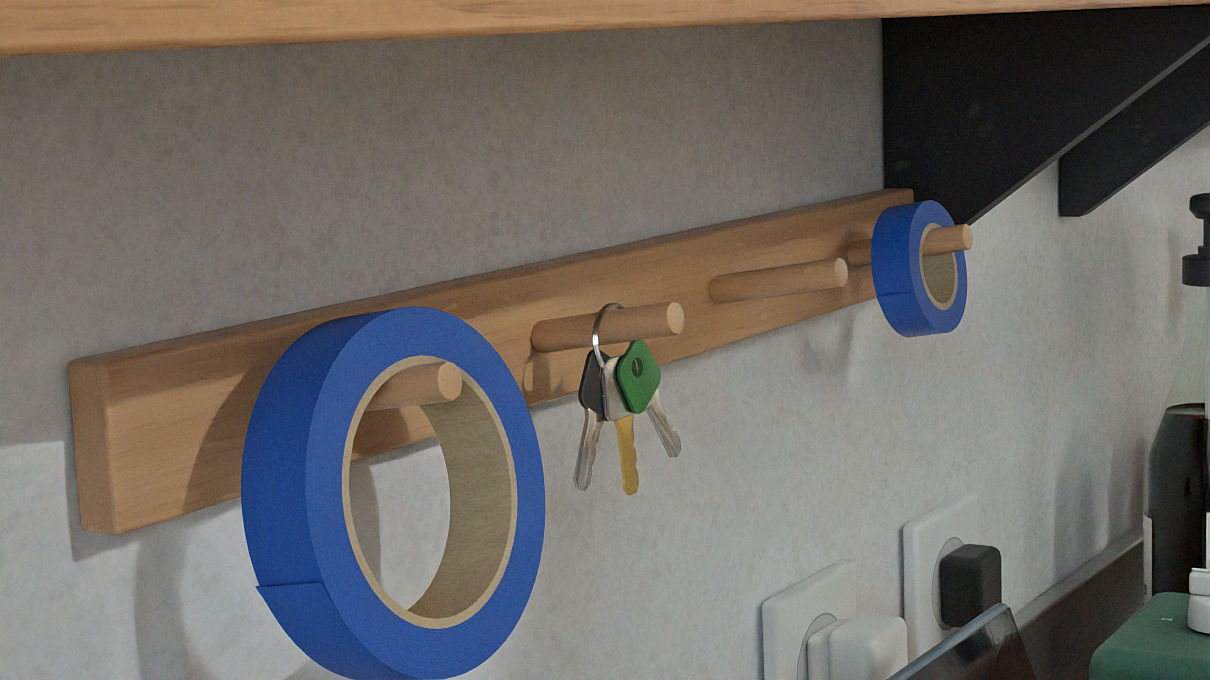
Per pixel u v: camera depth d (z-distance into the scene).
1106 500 1.326
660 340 0.800
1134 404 1.365
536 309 0.726
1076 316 1.259
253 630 0.634
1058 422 1.241
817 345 0.957
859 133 0.984
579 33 0.773
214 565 0.618
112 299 0.577
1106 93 0.937
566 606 0.785
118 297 0.579
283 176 0.635
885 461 1.029
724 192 0.874
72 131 0.561
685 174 0.845
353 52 0.661
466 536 0.635
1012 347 1.170
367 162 0.670
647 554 0.835
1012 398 1.174
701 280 0.825
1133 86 0.929
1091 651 1.267
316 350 0.578
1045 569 1.235
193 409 0.582
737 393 0.893
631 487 0.715
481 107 0.722
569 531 0.784
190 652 0.611
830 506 0.978
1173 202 1.415
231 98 0.614
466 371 0.617
